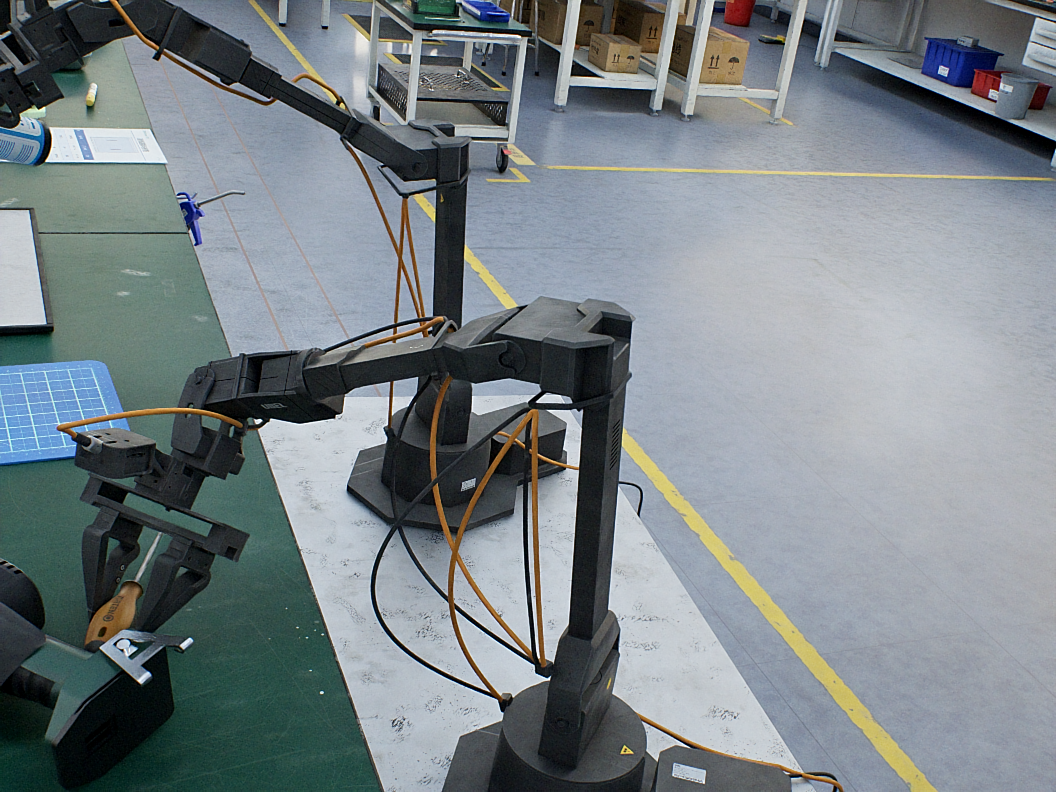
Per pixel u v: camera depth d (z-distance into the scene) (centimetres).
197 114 544.1
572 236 460.2
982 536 297.3
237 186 461.8
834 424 343.0
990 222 554.2
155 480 99.2
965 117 767.4
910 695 238.0
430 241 434.9
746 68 821.4
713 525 285.6
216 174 471.5
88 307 158.2
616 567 141.1
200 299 165.1
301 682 99.3
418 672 120.1
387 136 124.4
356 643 122.9
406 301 382.7
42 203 190.1
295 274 390.8
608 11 739.0
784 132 663.7
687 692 122.7
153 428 132.7
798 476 312.7
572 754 99.0
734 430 331.5
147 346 150.3
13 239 172.8
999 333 426.1
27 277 161.7
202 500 121.3
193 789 87.7
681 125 646.9
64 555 110.4
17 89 106.1
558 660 96.8
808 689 235.6
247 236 415.7
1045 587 280.1
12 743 89.4
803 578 270.3
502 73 700.1
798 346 391.4
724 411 341.3
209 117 542.2
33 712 92.4
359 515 143.9
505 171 526.5
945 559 285.4
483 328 91.5
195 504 120.5
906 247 502.9
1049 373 398.5
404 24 498.7
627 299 409.0
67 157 211.1
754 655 243.0
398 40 749.6
